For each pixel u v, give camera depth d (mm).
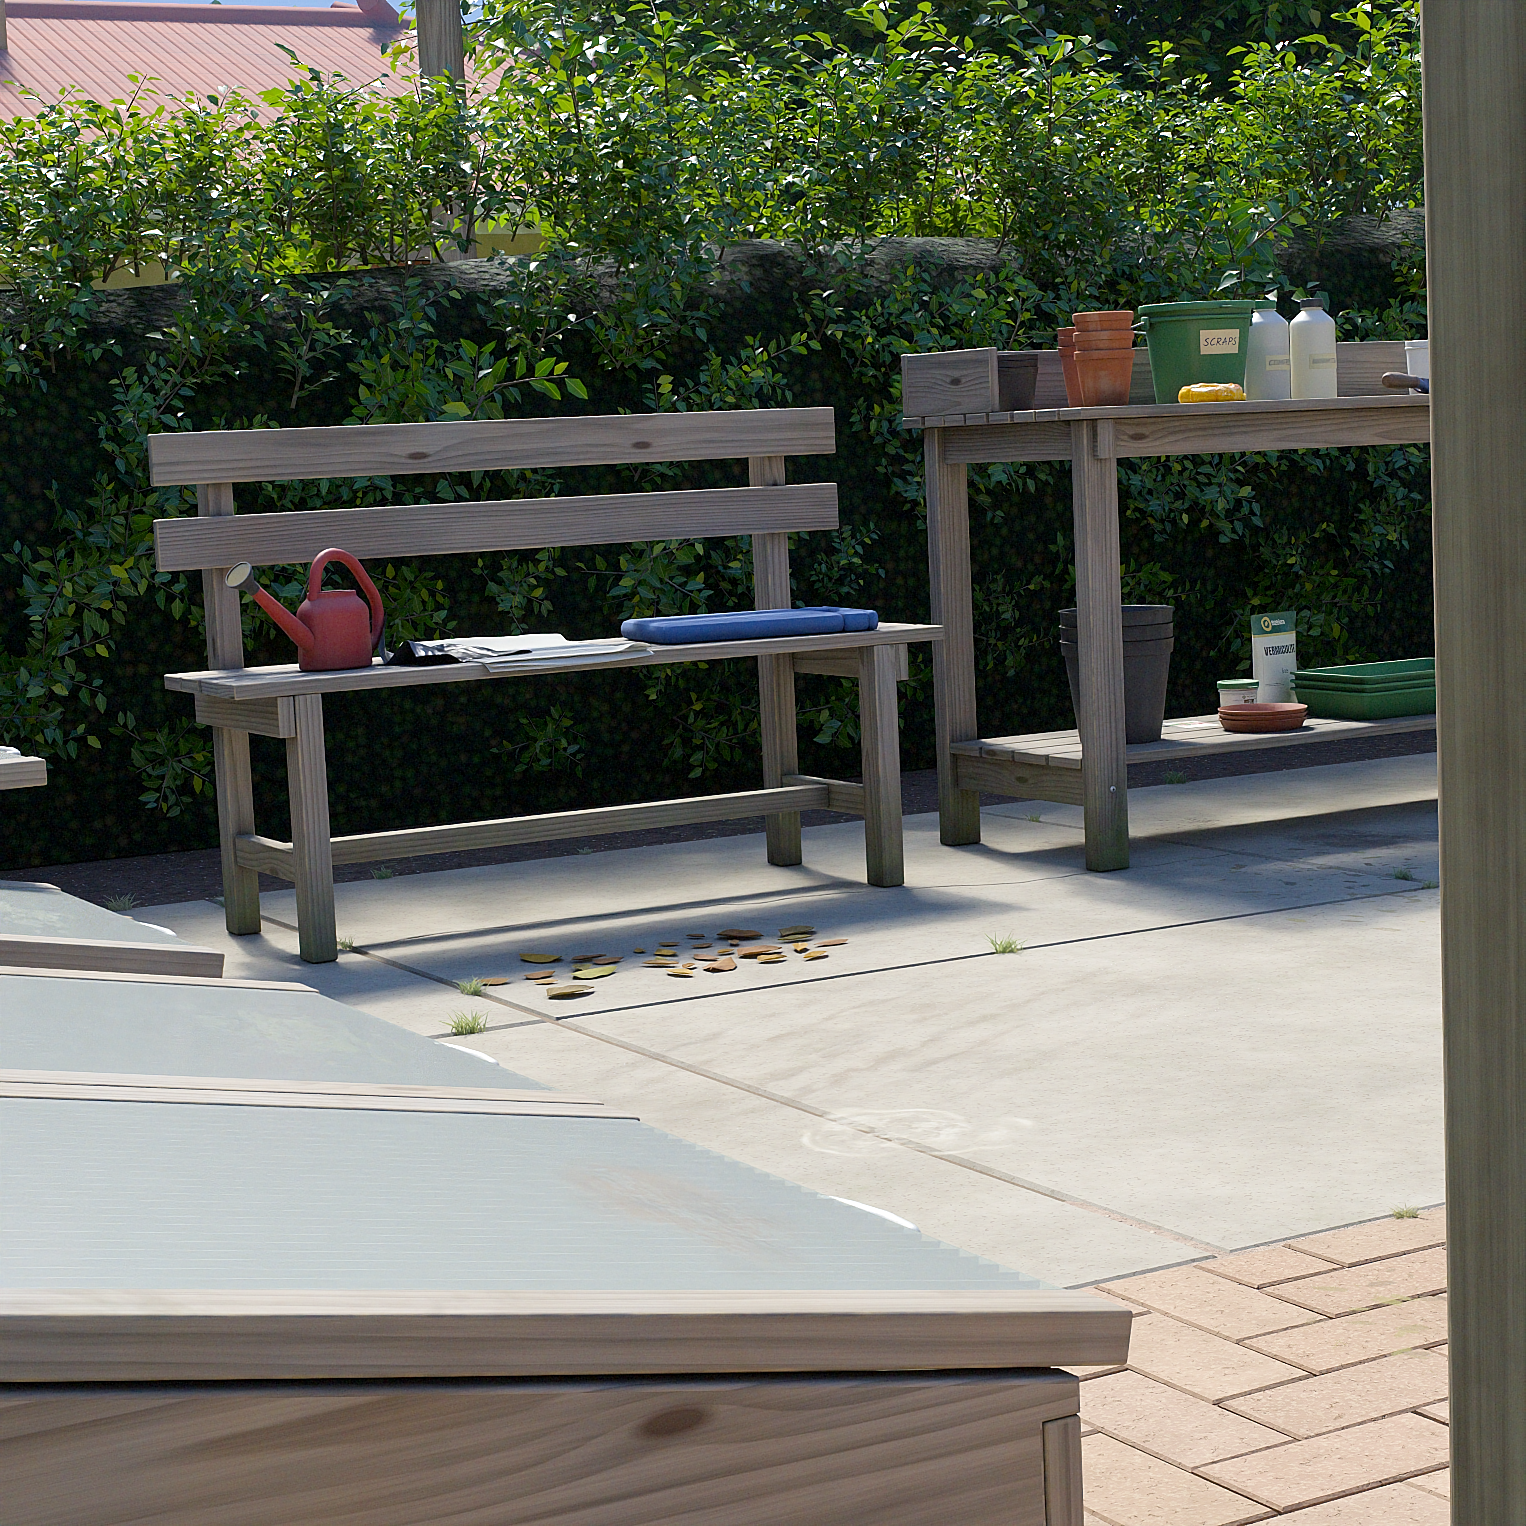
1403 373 6077
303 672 4657
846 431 6662
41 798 5853
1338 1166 3023
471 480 6232
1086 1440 2236
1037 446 5199
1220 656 7283
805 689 6688
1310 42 14480
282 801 6111
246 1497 1267
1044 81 7038
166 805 5803
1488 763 516
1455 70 507
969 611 5524
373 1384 1302
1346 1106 3288
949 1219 2888
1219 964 4199
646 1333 1363
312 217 6507
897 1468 1435
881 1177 3067
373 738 6190
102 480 5834
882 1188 3022
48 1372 1222
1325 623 7199
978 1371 1474
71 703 5851
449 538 4978
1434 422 520
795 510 5309
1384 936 4363
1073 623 5333
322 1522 1285
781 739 5357
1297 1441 2215
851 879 5188
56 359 5907
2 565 5739
